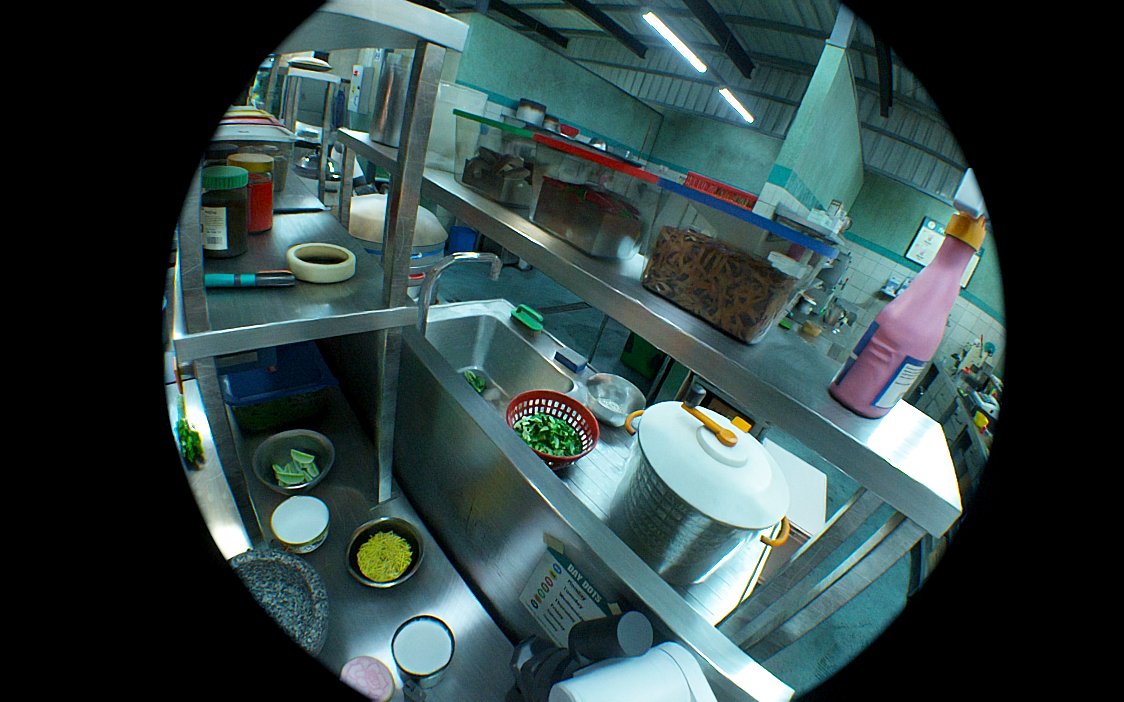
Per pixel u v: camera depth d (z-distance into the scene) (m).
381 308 0.457
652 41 5.302
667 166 5.927
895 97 3.529
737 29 4.030
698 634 0.321
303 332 0.391
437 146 3.735
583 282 0.393
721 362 0.310
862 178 3.964
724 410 2.330
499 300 1.560
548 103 4.180
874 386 0.275
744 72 4.695
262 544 0.482
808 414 0.271
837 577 0.286
